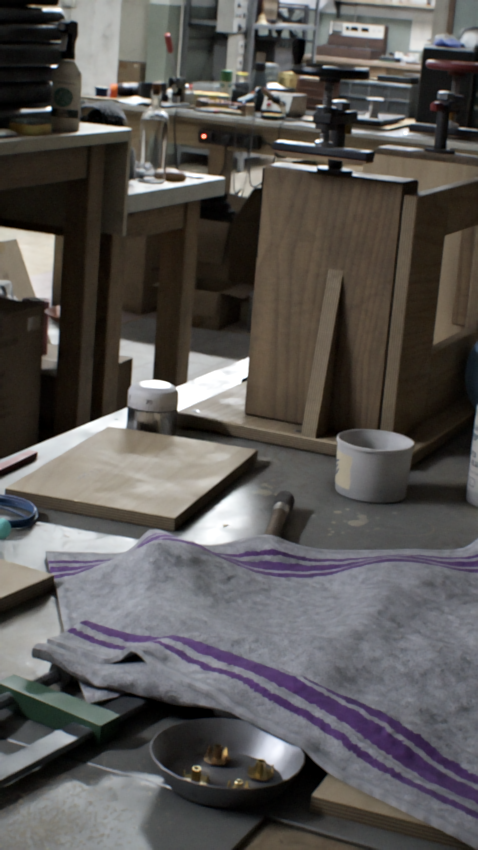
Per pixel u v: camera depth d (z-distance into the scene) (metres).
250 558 1.591
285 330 2.038
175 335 4.795
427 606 1.491
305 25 12.776
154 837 1.083
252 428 2.034
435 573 1.565
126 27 12.221
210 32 11.875
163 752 1.177
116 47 10.390
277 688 1.239
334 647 1.330
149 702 1.260
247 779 1.168
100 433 1.962
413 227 1.943
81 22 10.115
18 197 4.316
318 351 2.003
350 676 1.302
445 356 2.155
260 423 2.053
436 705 1.286
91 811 1.110
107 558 1.571
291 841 1.100
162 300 4.789
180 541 1.530
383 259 1.966
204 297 6.573
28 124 3.779
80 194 4.110
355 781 1.147
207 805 1.131
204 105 6.456
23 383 4.170
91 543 1.629
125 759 1.188
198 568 1.497
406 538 1.720
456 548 1.702
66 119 3.946
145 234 4.502
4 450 4.144
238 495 1.819
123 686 1.257
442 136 2.340
